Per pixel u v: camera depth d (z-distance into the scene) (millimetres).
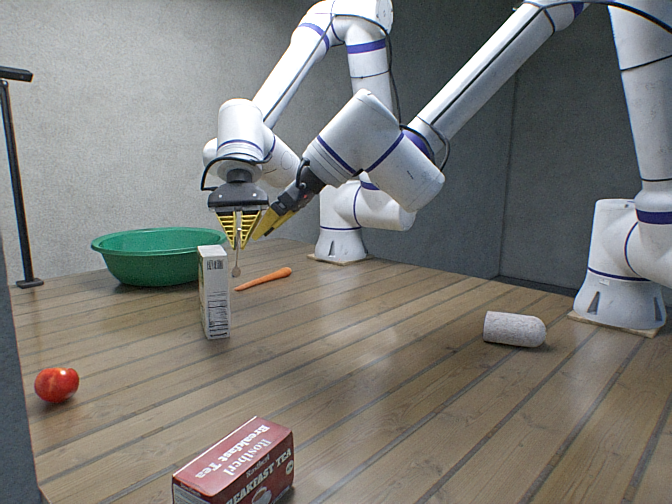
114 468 634
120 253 1326
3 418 411
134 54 1736
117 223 1783
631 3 833
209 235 1652
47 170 1582
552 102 4090
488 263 4422
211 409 777
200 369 914
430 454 668
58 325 1128
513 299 1347
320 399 810
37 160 1556
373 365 936
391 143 855
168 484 605
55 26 1537
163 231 1686
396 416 761
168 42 1825
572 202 4108
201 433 712
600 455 669
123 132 1749
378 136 849
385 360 959
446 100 982
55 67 1554
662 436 714
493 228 4387
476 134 3851
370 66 1406
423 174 871
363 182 1596
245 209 961
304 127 2423
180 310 1237
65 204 1639
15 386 414
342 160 862
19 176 1376
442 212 3626
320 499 582
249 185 978
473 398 817
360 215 1660
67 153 1619
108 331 1095
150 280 1385
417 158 871
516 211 4443
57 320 1160
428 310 1251
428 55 3164
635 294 1109
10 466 421
